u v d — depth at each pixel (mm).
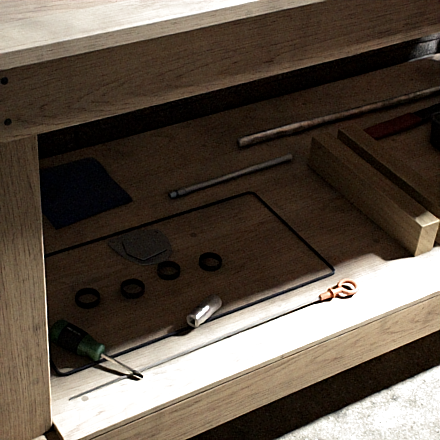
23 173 1000
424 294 1505
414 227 1557
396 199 1594
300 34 1047
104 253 1533
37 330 1142
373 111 1943
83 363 1341
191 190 1671
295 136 1850
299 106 1941
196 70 996
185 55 977
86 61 917
